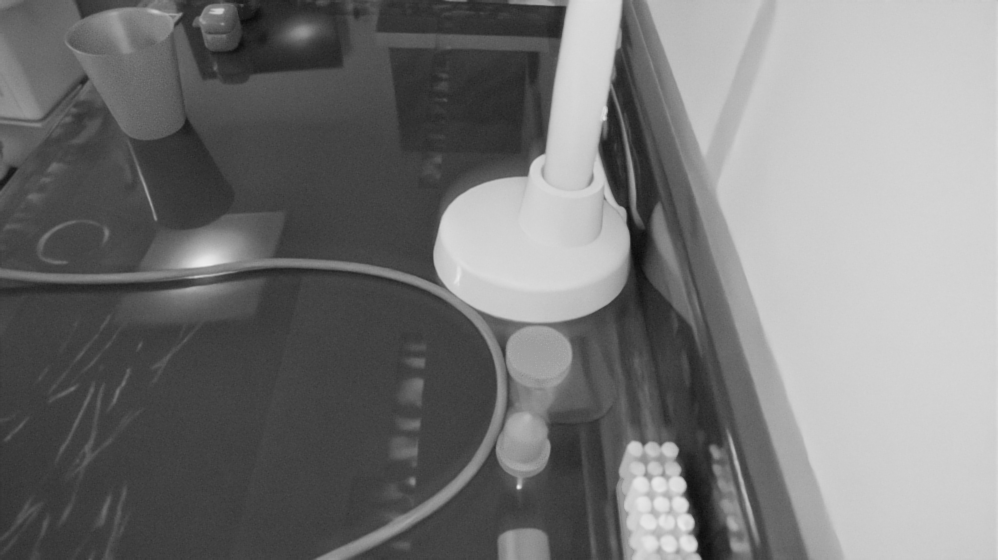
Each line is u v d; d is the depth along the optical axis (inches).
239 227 17.12
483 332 14.89
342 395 13.82
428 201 18.12
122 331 14.69
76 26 18.11
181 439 12.97
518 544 11.02
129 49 19.46
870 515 8.90
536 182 14.52
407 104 21.31
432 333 15.04
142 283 15.68
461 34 24.65
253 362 14.29
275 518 11.98
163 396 13.61
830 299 10.09
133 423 13.16
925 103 8.09
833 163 10.12
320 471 12.64
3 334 14.49
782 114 11.86
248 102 21.04
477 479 12.68
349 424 13.36
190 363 14.19
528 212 15.03
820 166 10.50
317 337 14.82
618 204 18.37
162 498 12.14
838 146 10.00
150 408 13.40
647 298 15.34
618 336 15.20
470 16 25.67
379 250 16.77
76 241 16.53
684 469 12.36
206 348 14.48
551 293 14.71
